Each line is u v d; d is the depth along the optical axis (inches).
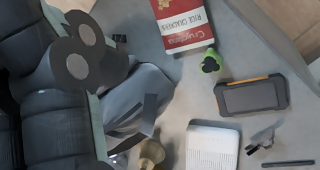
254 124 24.56
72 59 3.28
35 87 3.17
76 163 2.92
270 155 25.64
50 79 3.03
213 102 24.61
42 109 2.99
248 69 22.34
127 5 22.50
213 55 20.80
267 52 21.31
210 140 25.20
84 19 4.56
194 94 24.74
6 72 3.78
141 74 21.13
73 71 3.24
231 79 23.13
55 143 2.90
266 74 22.14
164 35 21.84
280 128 24.06
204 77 23.70
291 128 23.79
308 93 21.96
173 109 26.10
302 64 32.79
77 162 2.93
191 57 23.15
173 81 24.68
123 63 5.23
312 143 23.93
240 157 26.66
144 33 23.26
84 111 3.18
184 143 27.67
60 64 3.12
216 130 24.92
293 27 47.14
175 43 21.98
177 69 24.02
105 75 5.01
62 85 3.05
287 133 24.11
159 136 28.10
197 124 26.18
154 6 21.02
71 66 3.23
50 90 3.05
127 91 20.29
